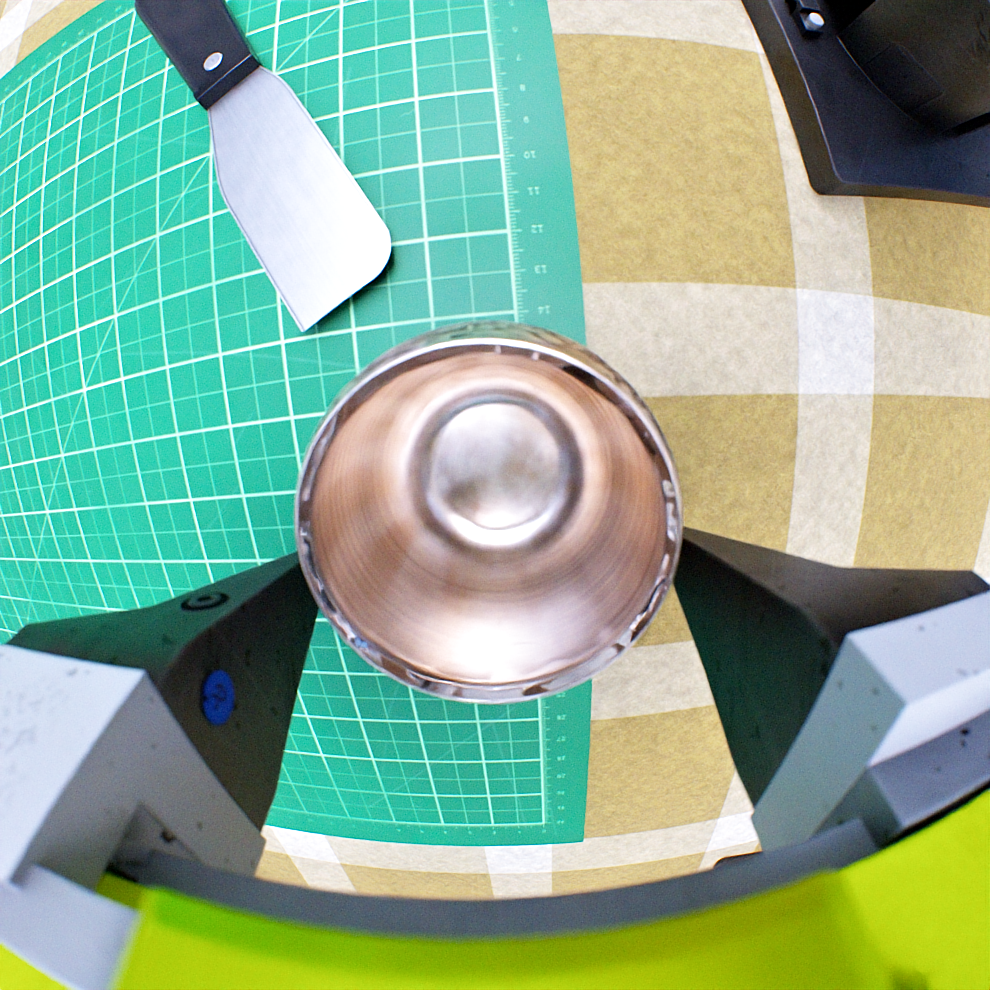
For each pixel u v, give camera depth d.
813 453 0.142
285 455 0.146
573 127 0.117
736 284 0.128
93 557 0.163
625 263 0.129
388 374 0.070
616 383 0.069
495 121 0.115
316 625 0.164
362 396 0.071
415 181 0.121
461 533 0.141
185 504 0.153
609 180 0.122
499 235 0.126
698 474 0.146
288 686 0.075
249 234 0.118
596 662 0.083
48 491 0.155
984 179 0.091
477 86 0.112
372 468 0.121
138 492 0.153
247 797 0.054
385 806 0.193
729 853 0.206
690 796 0.189
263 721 0.064
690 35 0.103
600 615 0.098
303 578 0.088
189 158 0.118
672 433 0.142
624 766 0.182
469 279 0.130
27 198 0.118
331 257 0.119
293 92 0.105
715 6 0.098
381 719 0.175
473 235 0.126
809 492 0.145
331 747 0.182
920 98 0.079
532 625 0.113
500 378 0.126
